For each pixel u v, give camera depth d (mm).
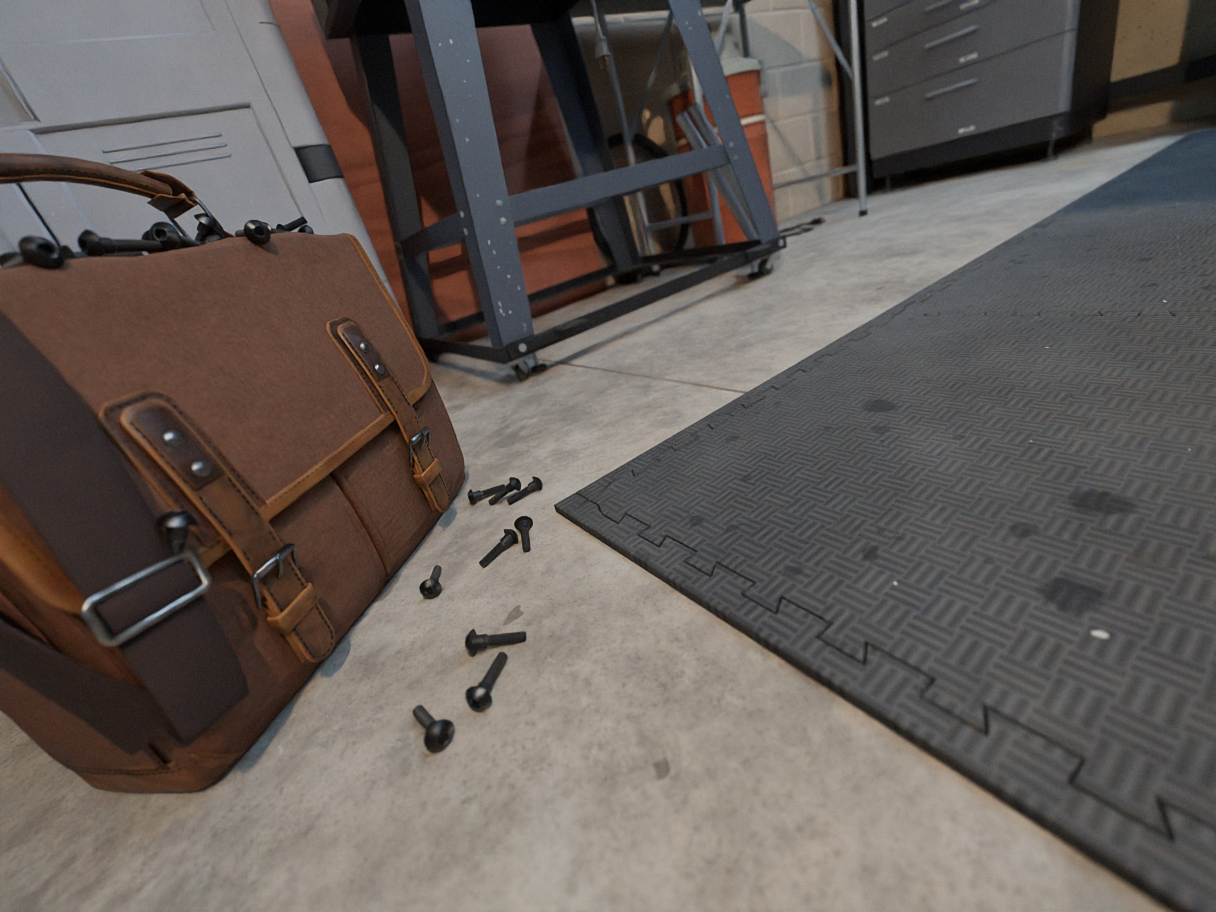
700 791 254
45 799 362
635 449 624
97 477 267
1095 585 288
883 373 612
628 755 280
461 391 1111
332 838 281
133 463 295
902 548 351
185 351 342
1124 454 378
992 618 286
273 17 912
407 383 529
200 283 369
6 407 248
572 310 1714
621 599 392
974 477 399
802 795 240
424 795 290
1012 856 202
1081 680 245
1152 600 272
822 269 1269
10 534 245
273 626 350
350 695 376
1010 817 213
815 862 216
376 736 336
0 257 310
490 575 466
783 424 561
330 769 322
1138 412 418
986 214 1351
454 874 249
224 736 329
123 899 281
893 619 303
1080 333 572
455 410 989
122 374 307
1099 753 217
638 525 459
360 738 338
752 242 1446
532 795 274
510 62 1591
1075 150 2028
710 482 493
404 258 1385
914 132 2214
